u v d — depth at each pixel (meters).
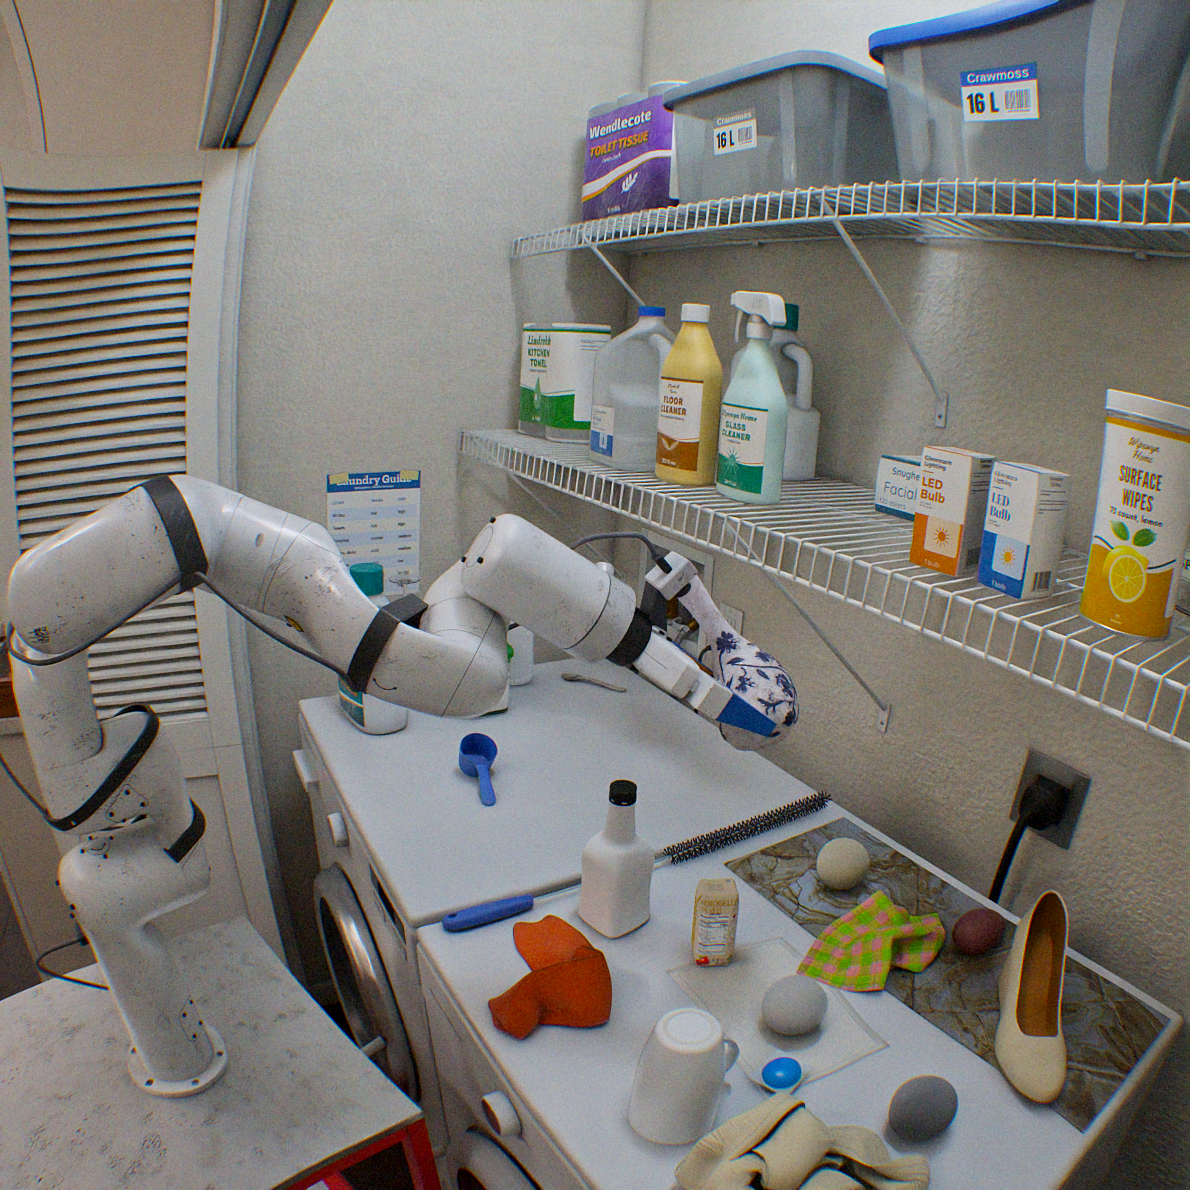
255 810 1.578
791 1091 0.669
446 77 1.409
